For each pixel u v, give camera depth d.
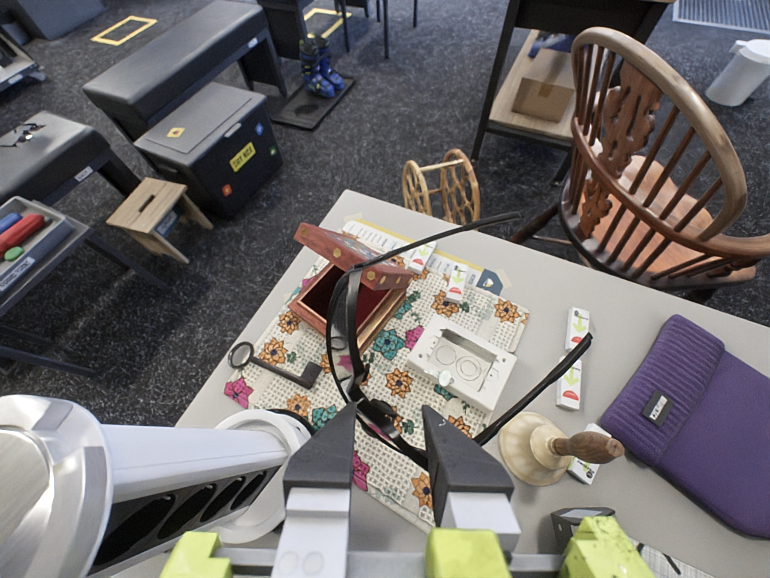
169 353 1.254
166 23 2.852
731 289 1.222
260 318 0.480
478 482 0.116
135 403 1.165
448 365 0.420
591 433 0.253
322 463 0.121
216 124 1.348
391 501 0.353
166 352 1.257
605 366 0.411
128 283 1.437
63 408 0.125
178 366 1.224
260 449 0.268
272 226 1.545
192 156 1.258
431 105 1.942
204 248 1.507
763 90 1.809
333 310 0.197
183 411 1.139
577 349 0.209
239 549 0.110
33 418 0.118
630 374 0.404
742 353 0.406
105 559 0.153
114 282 1.445
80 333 1.326
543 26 1.125
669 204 0.537
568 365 0.206
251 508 0.298
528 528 0.335
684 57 2.024
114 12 3.087
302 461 0.122
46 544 0.099
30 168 1.115
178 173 1.375
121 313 1.361
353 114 1.952
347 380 0.173
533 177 1.586
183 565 0.101
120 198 1.724
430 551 0.095
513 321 0.447
